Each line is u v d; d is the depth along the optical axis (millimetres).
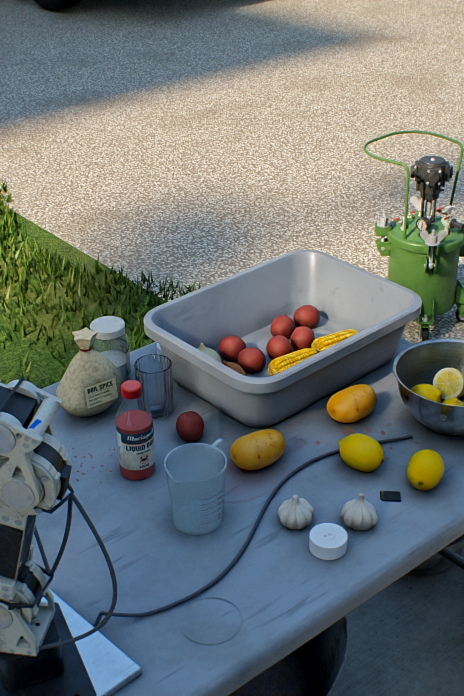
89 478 1638
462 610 2376
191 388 1831
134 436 1584
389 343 1884
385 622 2346
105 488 1615
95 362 1742
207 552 1484
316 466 1660
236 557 1465
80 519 1550
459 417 1640
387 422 1766
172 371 1855
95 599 1402
